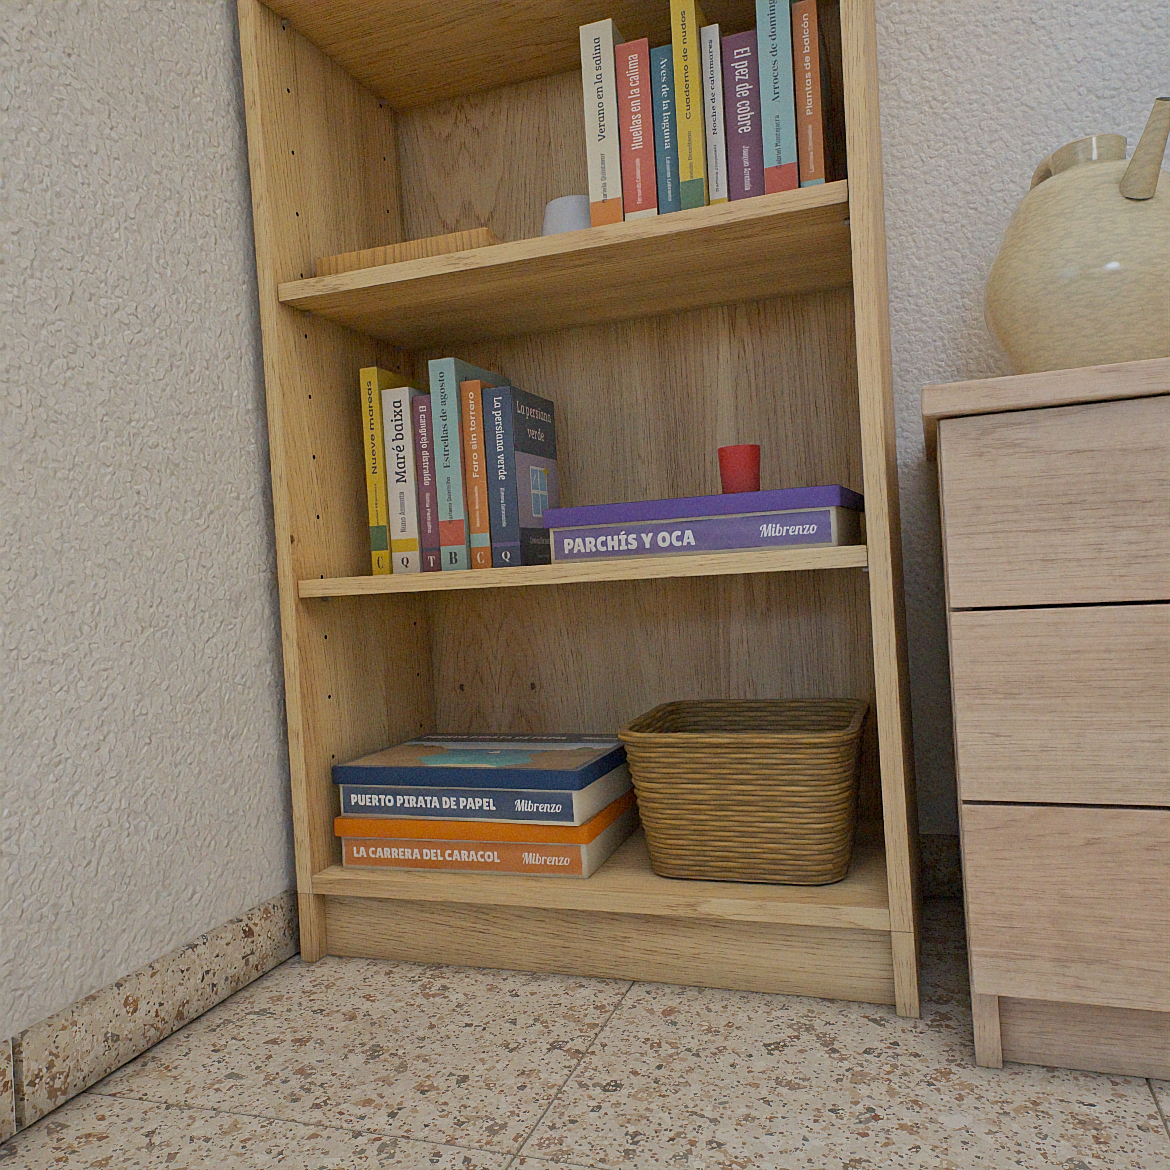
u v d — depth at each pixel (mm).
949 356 1074
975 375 1066
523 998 900
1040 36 1036
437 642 1274
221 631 962
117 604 844
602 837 995
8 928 735
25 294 777
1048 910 703
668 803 921
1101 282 828
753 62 944
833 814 879
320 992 942
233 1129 717
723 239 900
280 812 1032
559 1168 645
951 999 851
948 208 1070
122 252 872
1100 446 683
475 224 1238
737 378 1134
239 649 985
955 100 1065
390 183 1244
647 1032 821
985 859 716
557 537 948
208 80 991
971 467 710
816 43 918
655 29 1110
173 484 913
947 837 1086
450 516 1052
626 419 1180
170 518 907
